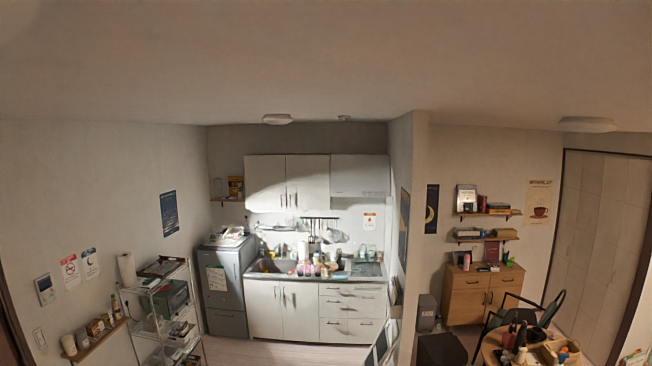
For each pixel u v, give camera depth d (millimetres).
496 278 3097
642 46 340
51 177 1360
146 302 2101
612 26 312
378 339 2488
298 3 377
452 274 3154
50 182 1353
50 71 519
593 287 2512
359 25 463
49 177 1345
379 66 748
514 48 508
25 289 1123
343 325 3054
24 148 1157
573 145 2949
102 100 1016
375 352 2485
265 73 821
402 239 2241
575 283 2829
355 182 2997
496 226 3363
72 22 321
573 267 2900
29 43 340
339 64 734
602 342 2215
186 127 2956
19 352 1144
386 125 3283
